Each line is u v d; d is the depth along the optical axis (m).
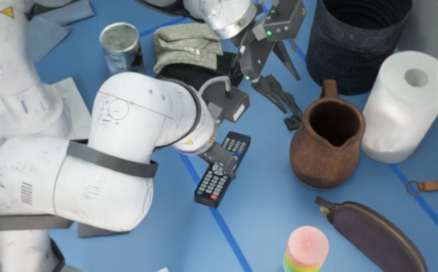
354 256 0.964
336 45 1.026
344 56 1.046
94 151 0.516
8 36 0.864
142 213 0.540
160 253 0.969
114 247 0.976
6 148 0.543
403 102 0.895
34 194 0.531
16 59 0.873
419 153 1.073
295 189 1.034
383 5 1.117
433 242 0.976
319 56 1.097
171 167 1.061
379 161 1.061
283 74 1.179
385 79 0.921
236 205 1.017
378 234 0.908
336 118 0.983
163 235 0.987
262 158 1.070
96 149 0.518
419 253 0.894
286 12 0.791
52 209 0.537
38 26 1.221
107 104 0.520
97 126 0.521
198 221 1.001
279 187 1.036
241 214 1.008
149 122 0.522
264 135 1.098
